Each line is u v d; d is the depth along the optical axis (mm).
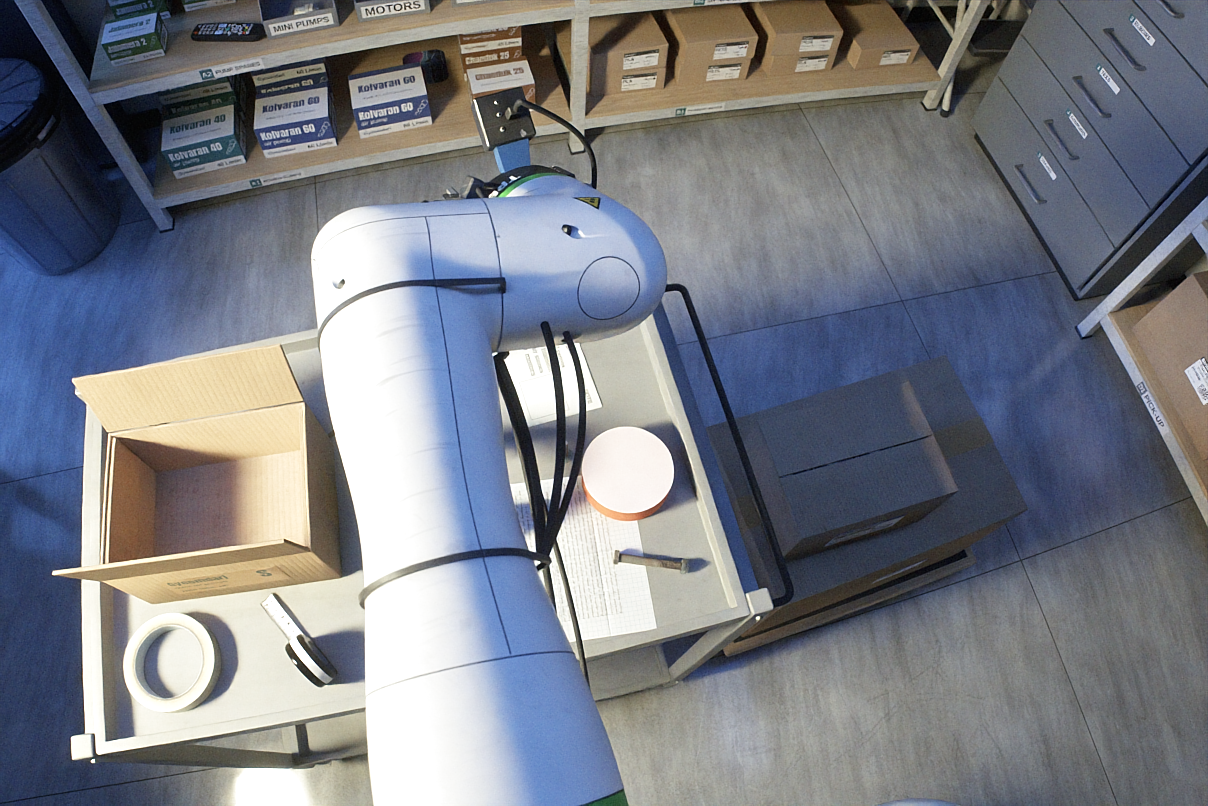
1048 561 1715
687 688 1555
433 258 452
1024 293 2077
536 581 396
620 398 912
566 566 817
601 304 499
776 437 1186
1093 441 1871
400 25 1677
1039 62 1929
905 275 2075
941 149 2318
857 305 2018
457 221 467
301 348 912
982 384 1929
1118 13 1627
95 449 816
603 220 495
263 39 1643
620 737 1503
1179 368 1734
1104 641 1629
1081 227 1931
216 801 1385
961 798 1465
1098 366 1980
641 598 806
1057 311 2056
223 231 2021
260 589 781
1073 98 1844
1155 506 1794
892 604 1655
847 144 2295
